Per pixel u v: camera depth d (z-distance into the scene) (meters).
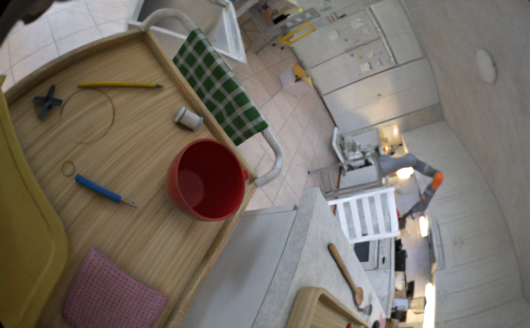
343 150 2.951
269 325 0.167
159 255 0.212
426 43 1.945
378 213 1.275
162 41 0.535
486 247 0.914
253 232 0.332
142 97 0.239
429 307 1.128
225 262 0.304
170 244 0.230
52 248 0.066
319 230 0.290
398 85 2.817
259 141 1.704
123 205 0.191
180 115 0.268
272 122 1.957
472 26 0.626
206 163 0.266
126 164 0.206
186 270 0.235
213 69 0.307
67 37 0.442
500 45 0.391
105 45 0.174
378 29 2.277
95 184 0.160
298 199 1.989
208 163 0.266
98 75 0.176
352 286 0.349
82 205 0.145
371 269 1.596
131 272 0.172
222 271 0.288
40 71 0.083
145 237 0.204
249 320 0.185
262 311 0.189
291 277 0.212
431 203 1.864
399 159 1.730
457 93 1.673
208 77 0.323
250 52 1.987
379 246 1.745
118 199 0.181
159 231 0.223
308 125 2.721
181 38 0.561
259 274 0.244
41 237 0.060
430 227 1.556
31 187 0.059
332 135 3.605
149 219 0.216
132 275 0.172
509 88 0.511
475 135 1.488
